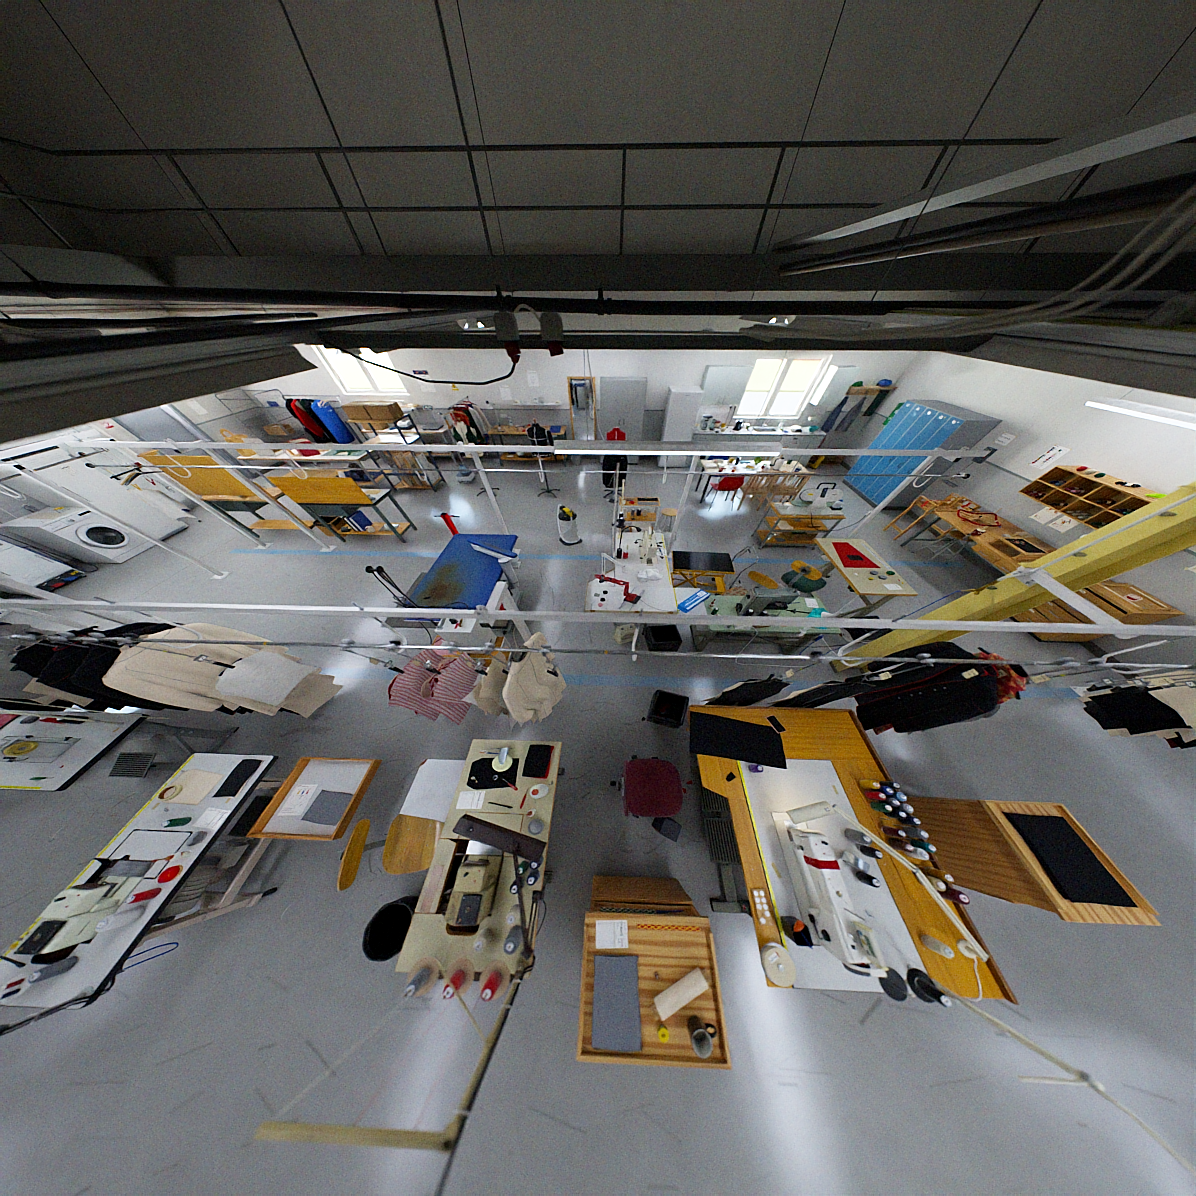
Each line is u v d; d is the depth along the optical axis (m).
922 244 2.178
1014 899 1.649
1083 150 1.472
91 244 4.553
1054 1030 1.640
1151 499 2.912
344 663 3.302
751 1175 1.369
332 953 1.835
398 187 4.110
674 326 5.291
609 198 4.137
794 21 3.138
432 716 2.339
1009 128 3.611
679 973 1.349
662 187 4.046
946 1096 1.505
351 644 1.530
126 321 3.255
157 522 4.885
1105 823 2.289
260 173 4.046
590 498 6.052
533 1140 1.426
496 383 6.154
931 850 1.559
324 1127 0.721
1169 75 3.317
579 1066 1.564
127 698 1.739
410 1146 0.698
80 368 0.866
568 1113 1.474
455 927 1.492
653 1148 1.413
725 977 1.769
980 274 4.093
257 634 3.589
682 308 2.068
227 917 1.942
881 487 5.582
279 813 1.962
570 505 5.846
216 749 2.647
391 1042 1.615
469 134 3.752
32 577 3.919
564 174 3.982
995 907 1.973
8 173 3.922
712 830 2.184
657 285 4.278
